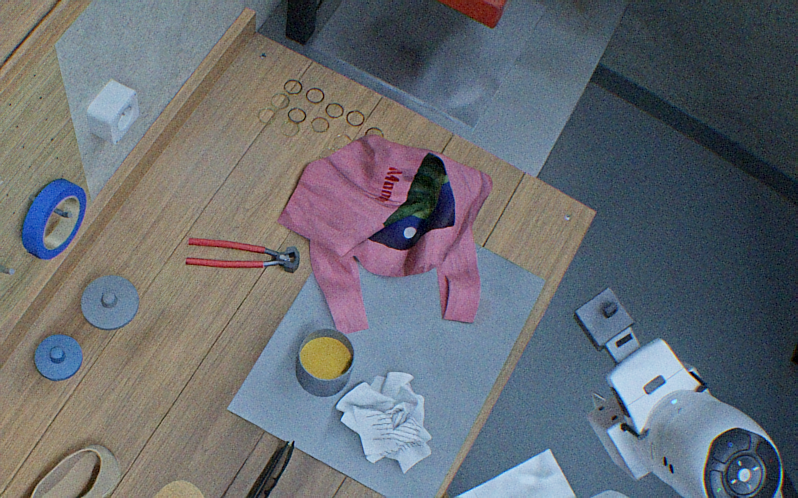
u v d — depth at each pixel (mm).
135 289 1650
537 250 1757
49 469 1639
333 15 1987
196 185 1806
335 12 1990
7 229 1470
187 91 1802
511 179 1804
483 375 1678
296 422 1656
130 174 1753
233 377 1687
